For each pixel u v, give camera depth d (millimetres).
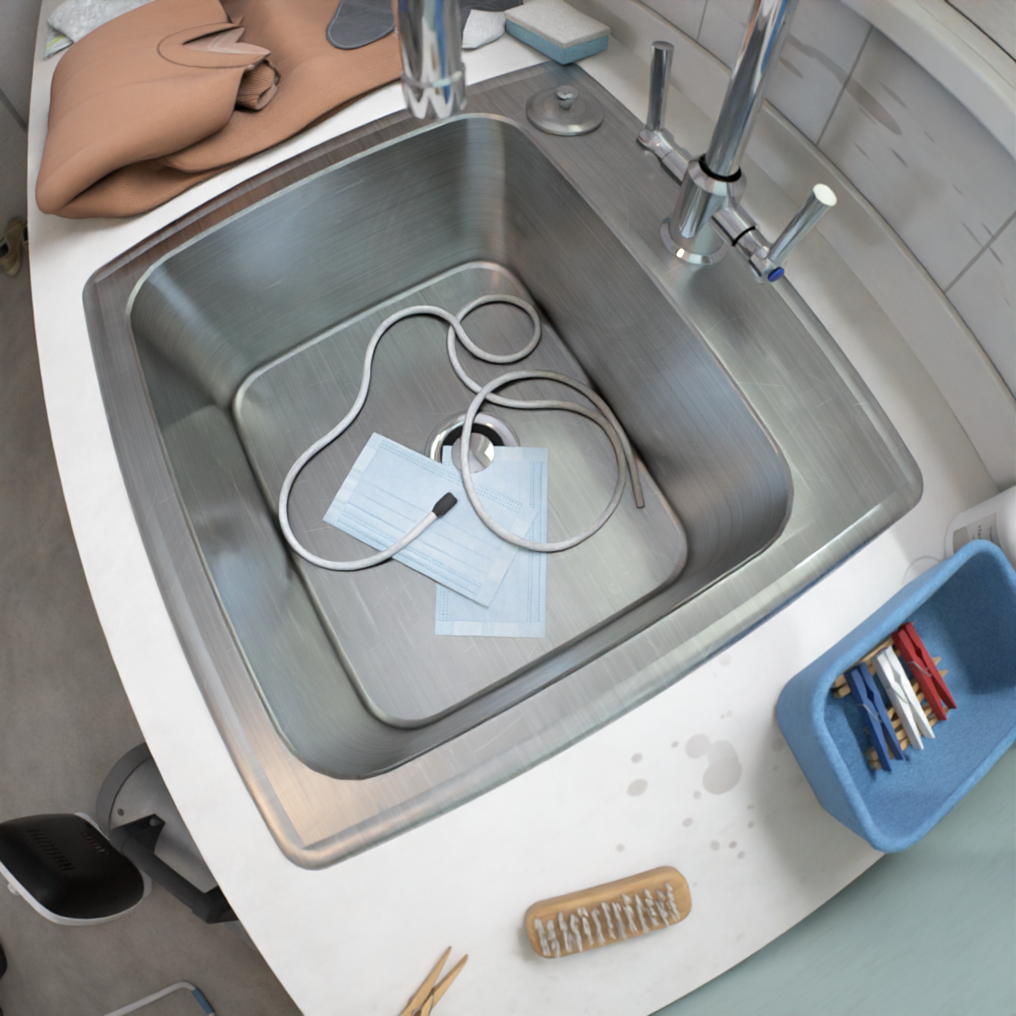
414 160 504
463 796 342
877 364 417
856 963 245
